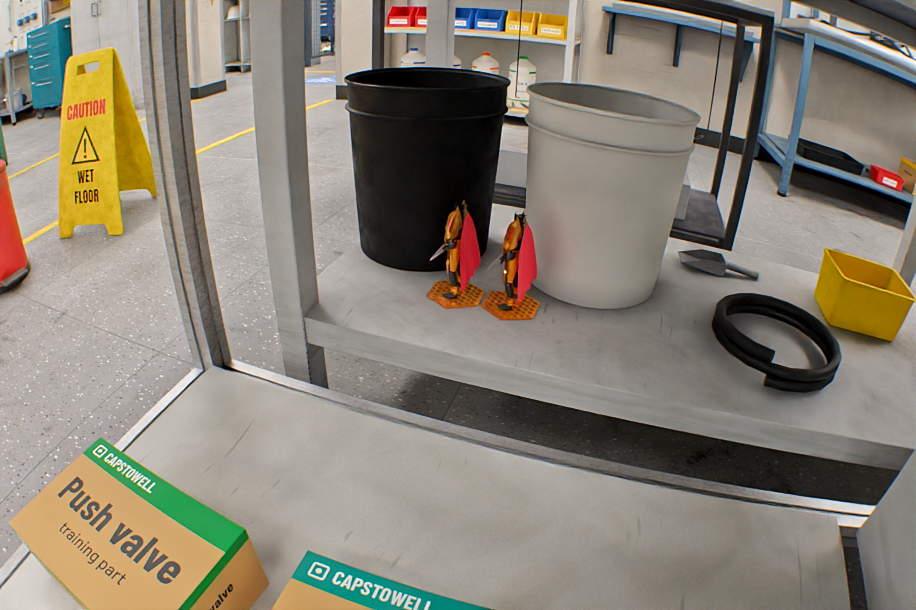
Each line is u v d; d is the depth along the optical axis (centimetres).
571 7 237.1
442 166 78.4
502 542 48.5
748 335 75.9
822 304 82.9
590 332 75.4
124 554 34.0
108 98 139.5
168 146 53.4
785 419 59.4
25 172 232.4
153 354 102.1
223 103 348.6
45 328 107.3
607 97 85.8
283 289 74.3
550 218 77.3
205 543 36.3
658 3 134.3
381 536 48.6
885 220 213.2
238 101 351.5
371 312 77.9
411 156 77.2
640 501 52.5
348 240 149.8
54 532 34.1
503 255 74.4
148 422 61.3
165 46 47.5
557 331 75.4
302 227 70.7
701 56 262.4
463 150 78.0
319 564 36.1
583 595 43.2
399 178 79.6
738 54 132.4
